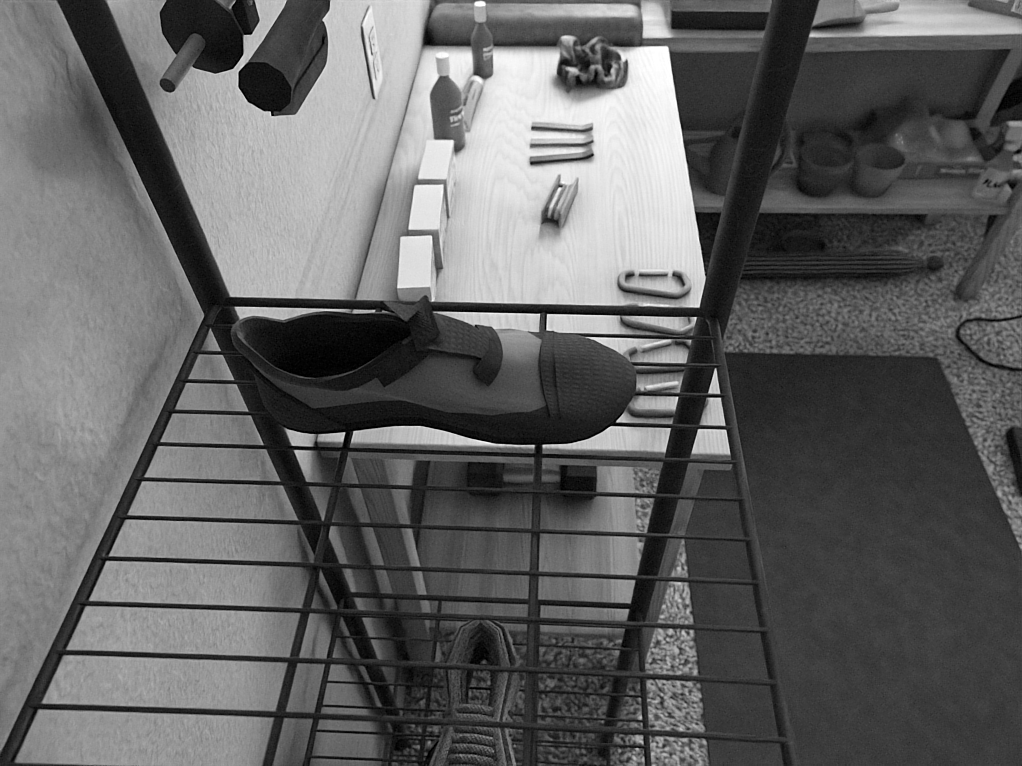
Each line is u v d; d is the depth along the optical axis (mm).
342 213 1042
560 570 1506
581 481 1548
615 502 1606
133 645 544
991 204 2080
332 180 991
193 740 643
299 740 924
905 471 1899
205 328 579
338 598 992
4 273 407
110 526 466
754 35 1725
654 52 1581
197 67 544
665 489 761
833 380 2097
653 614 1316
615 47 1599
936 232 2509
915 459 1922
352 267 1100
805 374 2113
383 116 1274
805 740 1497
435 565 1519
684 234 1192
